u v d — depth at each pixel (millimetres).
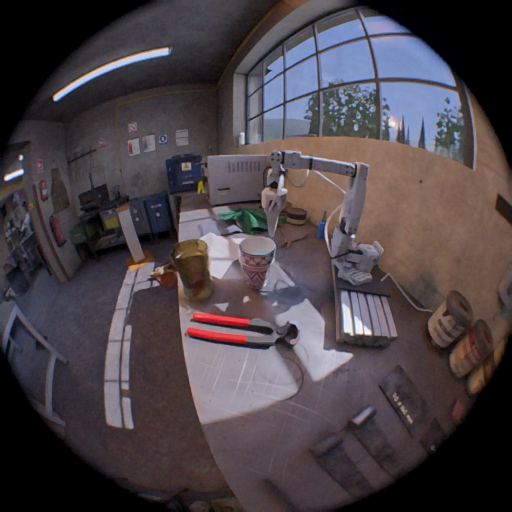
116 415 425
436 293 247
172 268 1824
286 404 168
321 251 523
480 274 105
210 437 119
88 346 793
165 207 2090
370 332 221
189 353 238
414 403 95
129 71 666
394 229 373
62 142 901
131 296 1402
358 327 234
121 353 866
